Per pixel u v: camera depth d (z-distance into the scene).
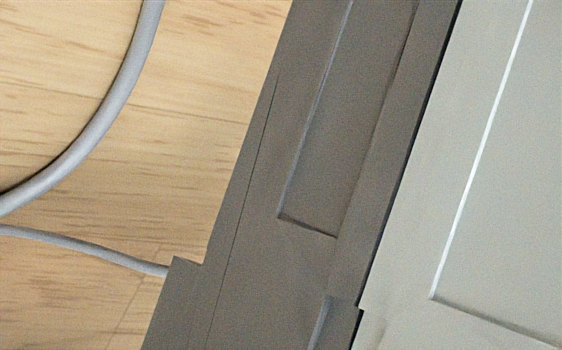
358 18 0.098
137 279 0.336
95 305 0.335
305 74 0.102
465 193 0.080
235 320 0.099
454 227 0.080
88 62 0.278
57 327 0.334
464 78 0.084
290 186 0.099
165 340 0.108
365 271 0.086
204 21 0.286
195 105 0.303
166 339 0.108
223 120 0.311
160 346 0.108
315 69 0.101
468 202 0.080
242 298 0.099
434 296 0.080
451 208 0.081
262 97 0.107
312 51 0.102
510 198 0.077
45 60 0.272
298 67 0.104
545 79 0.078
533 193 0.075
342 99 0.096
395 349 0.081
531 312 0.072
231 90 0.305
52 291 0.323
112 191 0.309
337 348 0.087
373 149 0.090
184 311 0.107
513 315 0.073
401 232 0.084
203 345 0.102
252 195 0.103
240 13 0.290
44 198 0.300
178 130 0.306
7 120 0.278
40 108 0.281
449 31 0.087
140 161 0.307
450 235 0.080
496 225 0.077
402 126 0.088
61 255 0.316
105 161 0.301
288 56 0.106
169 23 0.282
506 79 0.081
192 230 0.333
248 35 0.295
